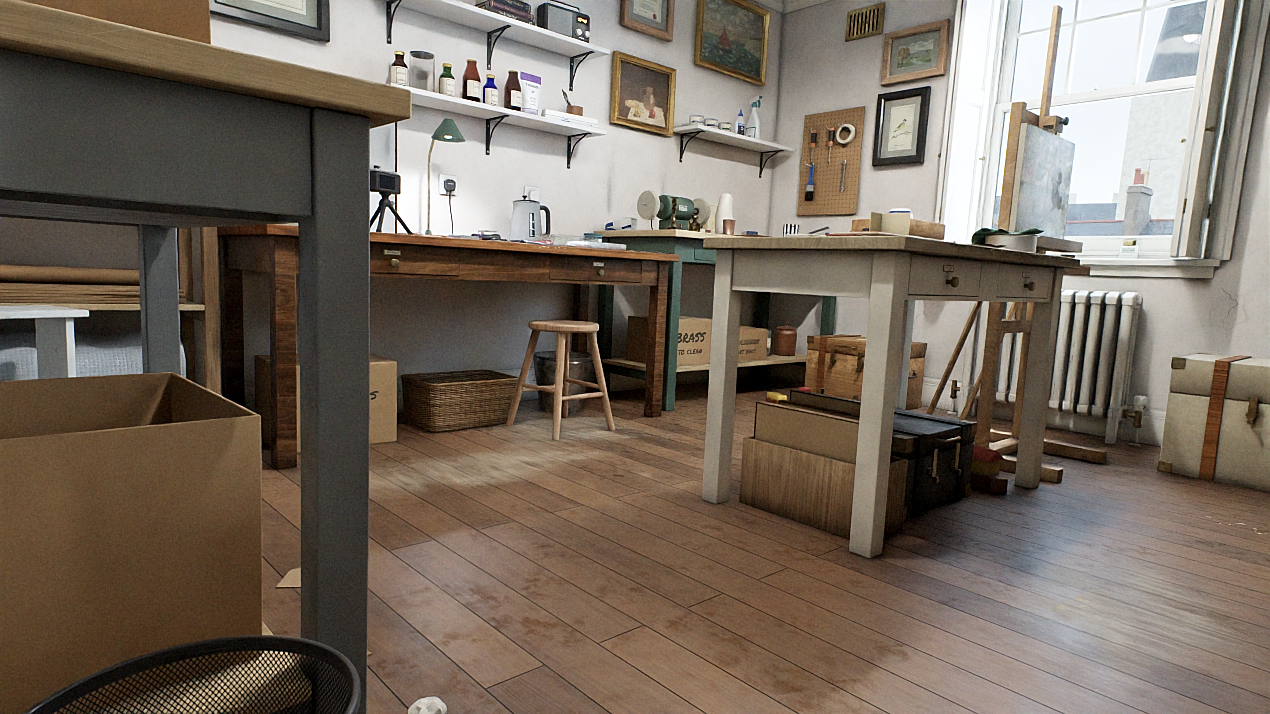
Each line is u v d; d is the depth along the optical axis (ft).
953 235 12.467
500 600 4.833
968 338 12.338
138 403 3.676
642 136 13.250
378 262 8.034
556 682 3.913
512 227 11.118
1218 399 8.877
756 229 15.738
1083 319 11.105
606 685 3.906
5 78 2.057
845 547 6.095
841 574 5.531
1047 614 5.046
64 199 2.745
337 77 2.504
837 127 14.565
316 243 2.619
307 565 2.837
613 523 6.396
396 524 6.139
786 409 6.752
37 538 2.428
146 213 3.089
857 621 4.782
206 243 7.629
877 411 5.753
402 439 9.068
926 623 4.809
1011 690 4.072
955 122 12.078
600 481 7.650
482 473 7.745
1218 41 9.613
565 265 9.740
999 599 5.242
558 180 12.127
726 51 14.378
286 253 7.365
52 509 2.445
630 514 6.654
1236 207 10.133
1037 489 8.186
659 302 10.954
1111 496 8.064
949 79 12.109
